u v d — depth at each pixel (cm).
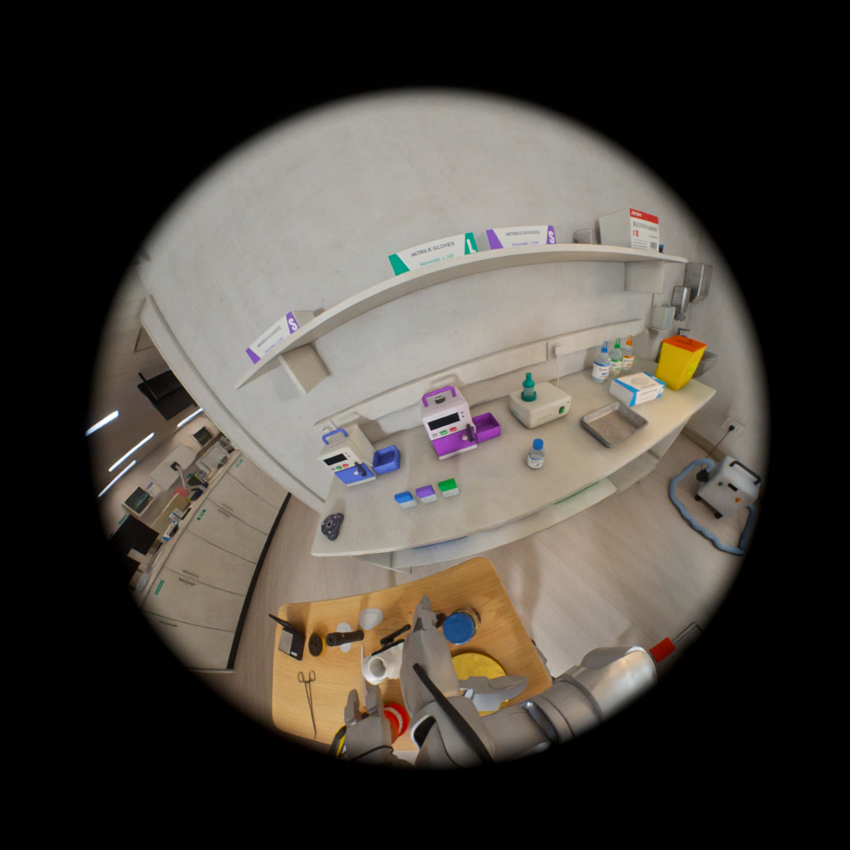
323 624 29.6
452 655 20.8
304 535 153.4
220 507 119.1
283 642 23.5
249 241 26.7
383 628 28.1
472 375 66.9
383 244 39.1
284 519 181.8
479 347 64.8
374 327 56.0
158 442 195.7
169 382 88.7
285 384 62.4
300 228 30.0
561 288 50.1
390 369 66.5
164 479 65.6
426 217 34.8
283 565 126.3
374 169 22.3
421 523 45.7
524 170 22.3
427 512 47.9
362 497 60.3
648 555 49.5
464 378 67.4
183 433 291.3
